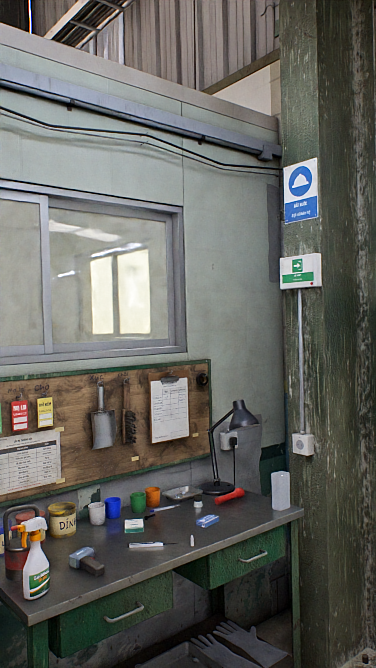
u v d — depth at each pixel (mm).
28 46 2018
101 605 1602
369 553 2568
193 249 2544
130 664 2218
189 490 2445
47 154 2066
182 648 2263
